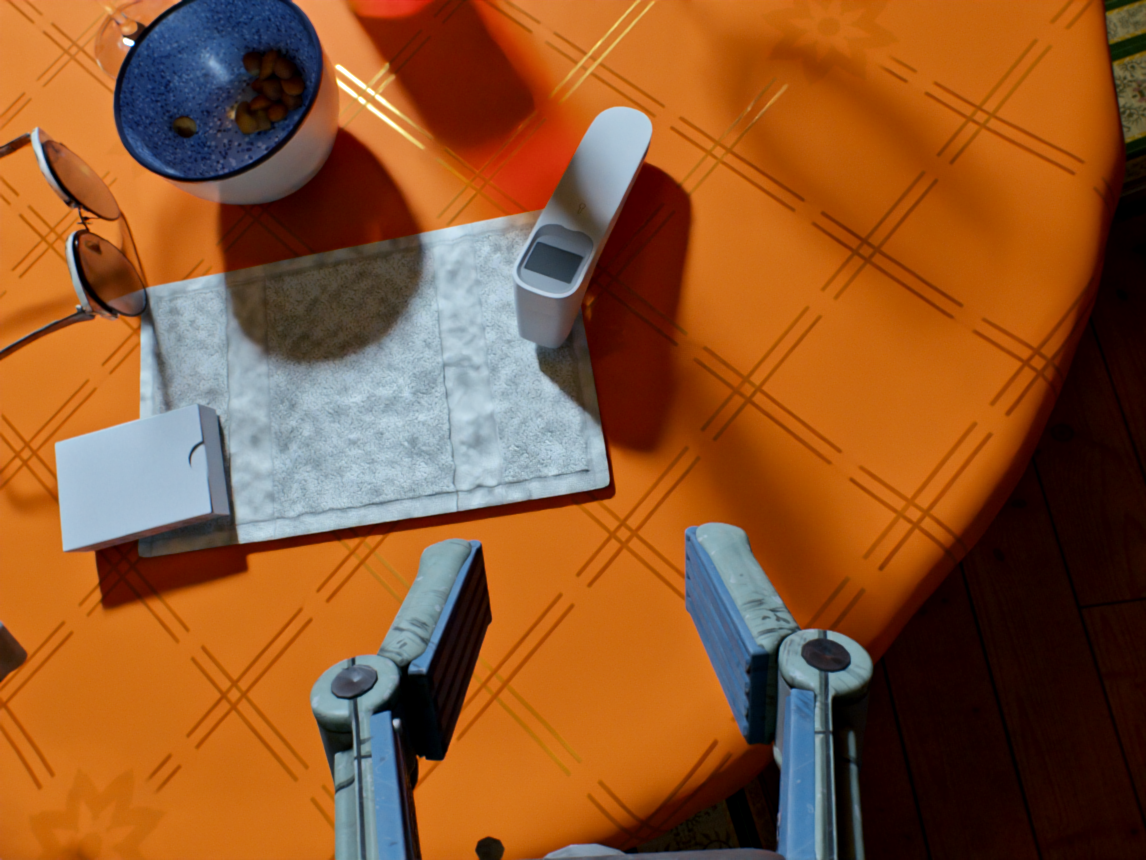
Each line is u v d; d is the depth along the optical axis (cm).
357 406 40.9
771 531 36.6
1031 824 97.1
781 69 42.3
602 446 38.4
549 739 35.8
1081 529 104.0
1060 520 104.7
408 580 38.7
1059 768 97.9
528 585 37.7
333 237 44.0
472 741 36.4
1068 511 104.8
